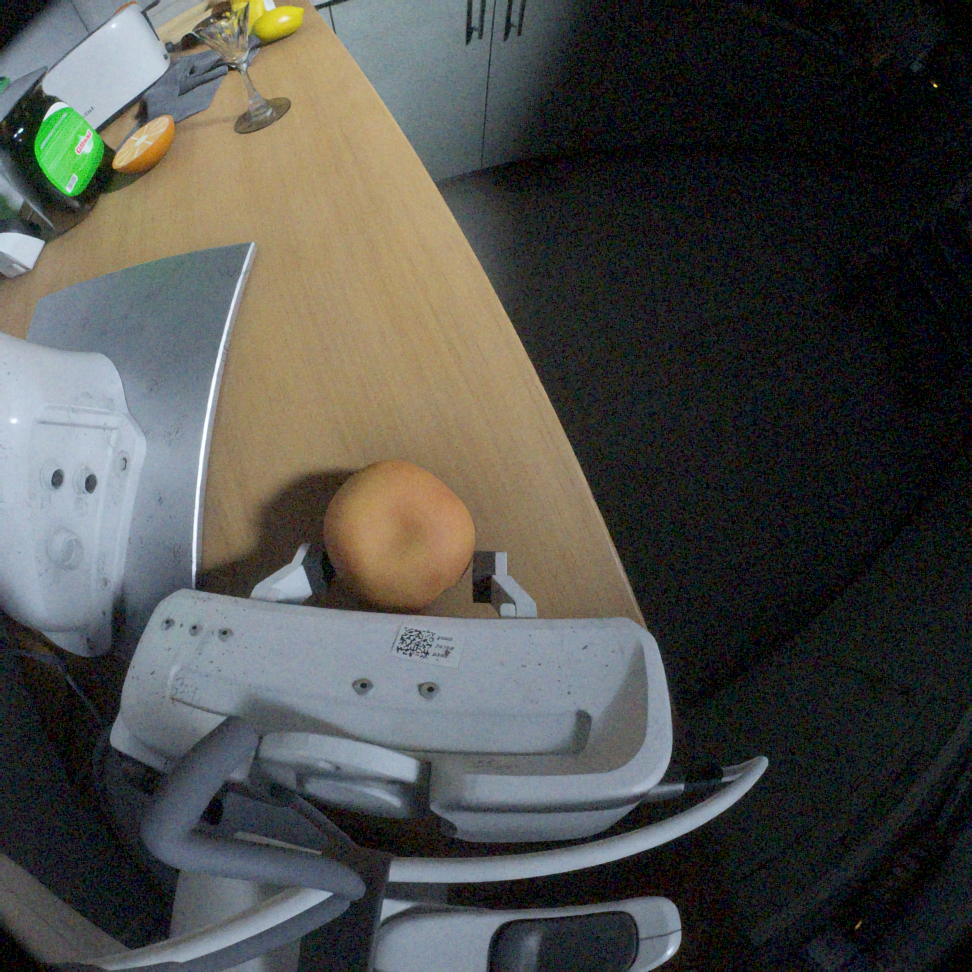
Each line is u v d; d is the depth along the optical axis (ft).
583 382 3.915
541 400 0.784
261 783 0.350
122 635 0.666
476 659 0.443
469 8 1.577
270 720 0.365
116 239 0.751
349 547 0.550
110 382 0.663
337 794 0.337
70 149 0.483
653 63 2.423
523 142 3.426
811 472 4.029
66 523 0.544
